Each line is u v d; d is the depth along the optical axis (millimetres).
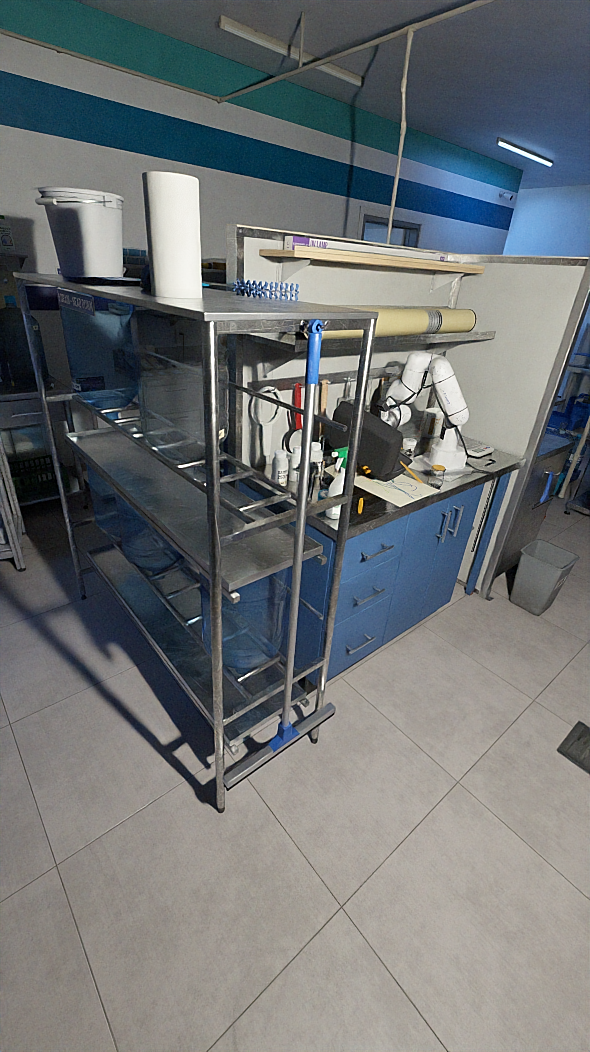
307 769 1658
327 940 1237
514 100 3543
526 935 1273
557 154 4896
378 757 1716
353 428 1144
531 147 4716
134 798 1532
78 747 1678
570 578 2856
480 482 1992
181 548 1300
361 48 2322
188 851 1404
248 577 1157
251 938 1231
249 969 1177
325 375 1954
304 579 1716
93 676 1965
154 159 3136
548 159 5086
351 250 1709
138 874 1343
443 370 1727
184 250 974
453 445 1950
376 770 1670
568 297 1912
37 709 1806
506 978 1192
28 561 2664
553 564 2545
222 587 1158
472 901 1335
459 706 1944
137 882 1326
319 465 1842
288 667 1311
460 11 1944
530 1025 1119
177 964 1176
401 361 2244
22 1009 1090
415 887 1357
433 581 2159
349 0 2394
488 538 2446
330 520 1546
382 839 1467
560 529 3428
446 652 2222
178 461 1841
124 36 2774
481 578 2602
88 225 1505
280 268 1609
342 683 2015
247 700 1363
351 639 1870
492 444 2339
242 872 1364
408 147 4436
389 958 1212
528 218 6829
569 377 5829
